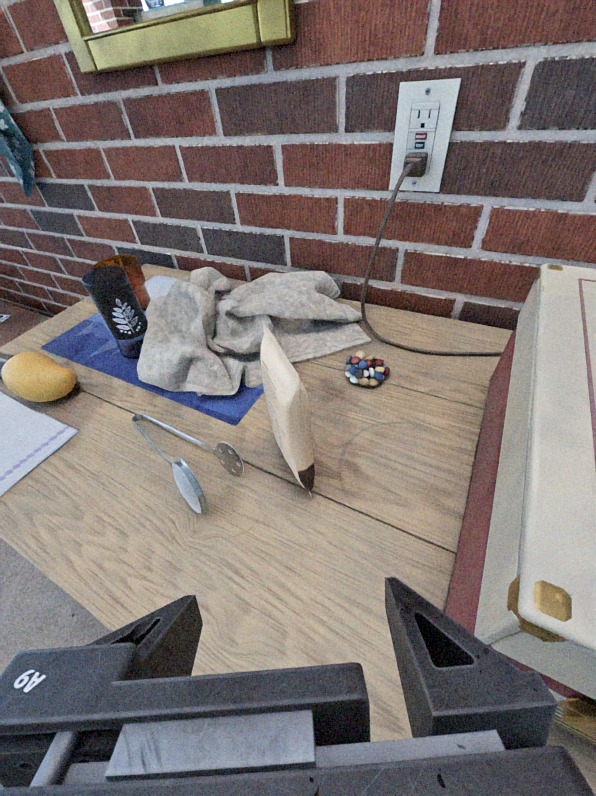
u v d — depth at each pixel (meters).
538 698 0.083
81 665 0.078
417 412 0.418
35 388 0.455
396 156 0.446
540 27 0.321
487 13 0.330
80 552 0.328
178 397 0.473
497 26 0.333
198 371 0.457
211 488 0.367
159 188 0.673
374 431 0.403
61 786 0.057
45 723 0.067
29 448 0.428
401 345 0.506
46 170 0.793
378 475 0.361
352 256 0.576
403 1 0.351
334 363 0.498
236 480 0.372
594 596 0.130
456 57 0.364
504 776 0.053
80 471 0.398
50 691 0.073
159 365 0.461
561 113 0.353
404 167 0.424
